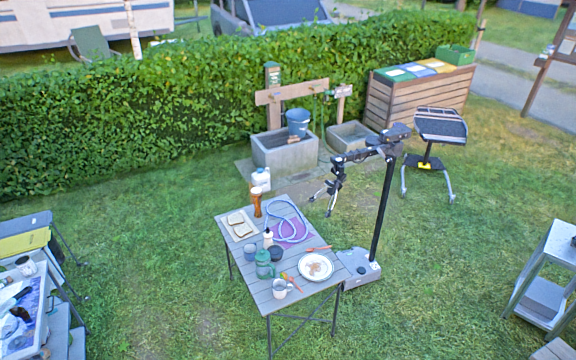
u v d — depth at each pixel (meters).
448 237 3.272
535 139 4.742
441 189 3.875
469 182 3.977
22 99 3.221
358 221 3.485
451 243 3.209
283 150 3.903
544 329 2.405
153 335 2.537
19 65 7.655
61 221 3.517
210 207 3.696
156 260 3.116
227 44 3.851
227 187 3.979
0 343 1.677
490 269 2.967
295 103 4.574
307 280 2.066
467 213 3.533
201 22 10.991
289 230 2.409
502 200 3.697
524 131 4.931
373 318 2.615
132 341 2.502
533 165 4.235
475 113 5.405
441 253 3.123
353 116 5.267
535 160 4.314
